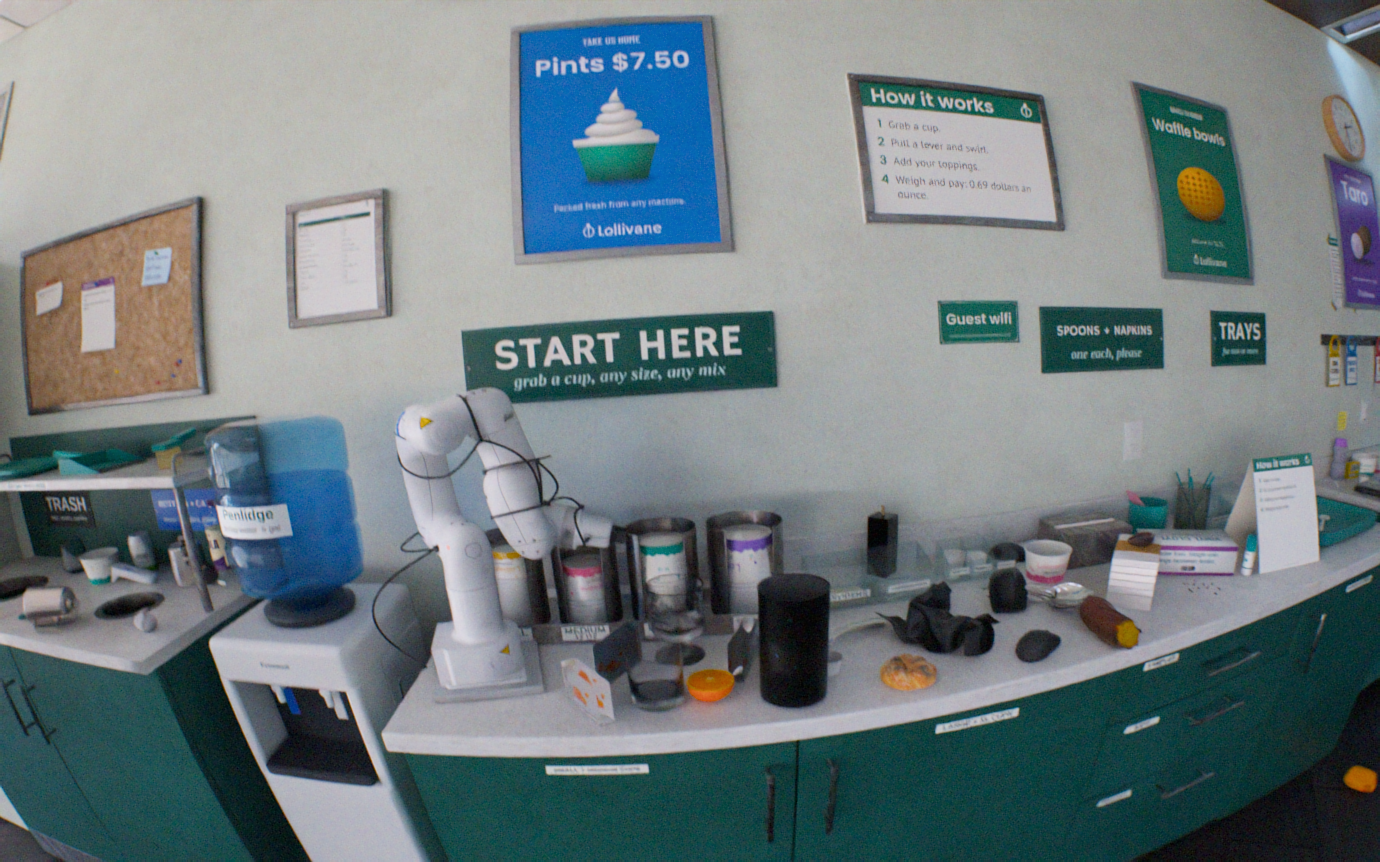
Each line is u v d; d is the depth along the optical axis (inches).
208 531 44.31
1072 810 34.36
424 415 32.80
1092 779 33.98
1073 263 51.74
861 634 39.86
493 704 32.98
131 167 44.79
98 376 46.98
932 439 53.15
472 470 51.23
